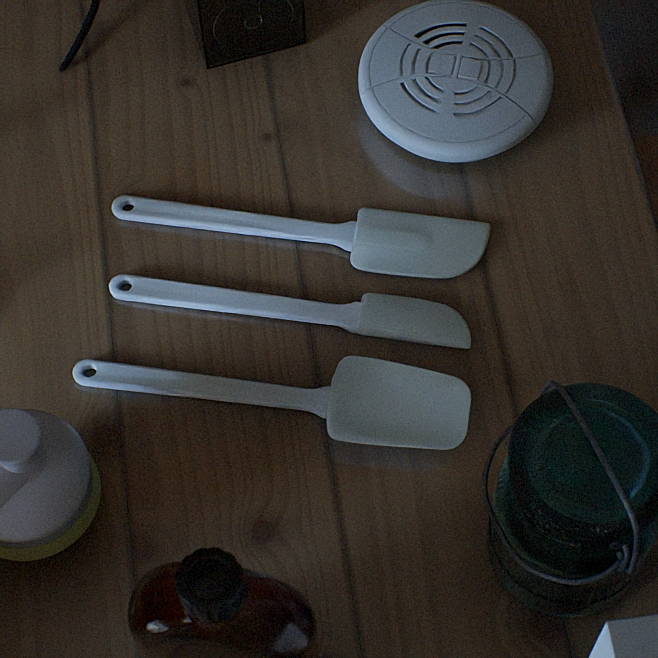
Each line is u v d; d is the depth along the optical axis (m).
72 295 0.997
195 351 0.975
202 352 0.975
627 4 2.071
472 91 1.025
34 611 0.895
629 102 1.993
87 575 0.905
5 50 1.095
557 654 0.875
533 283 0.993
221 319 0.986
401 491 0.926
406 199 1.026
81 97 1.074
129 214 1.017
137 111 1.067
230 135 1.055
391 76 1.032
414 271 0.992
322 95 1.069
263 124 1.059
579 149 1.042
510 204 1.022
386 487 0.927
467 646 0.879
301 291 0.994
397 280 0.996
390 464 0.934
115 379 0.959
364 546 0.909
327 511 0.921
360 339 0.976
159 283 0.991
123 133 1.058
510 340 0.973
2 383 0.968
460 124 1.012
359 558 0.906
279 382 0.963
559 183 1.029
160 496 0.928
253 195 1.031
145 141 1.054
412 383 0.944
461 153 1.007
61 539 0.882
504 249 1.005
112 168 1.044
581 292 0.988
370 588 0.897
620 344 0.970
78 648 0.884
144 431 0.949
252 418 0.951
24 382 0.968
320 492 0.927
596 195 1.024
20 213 1.029
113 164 1.046
